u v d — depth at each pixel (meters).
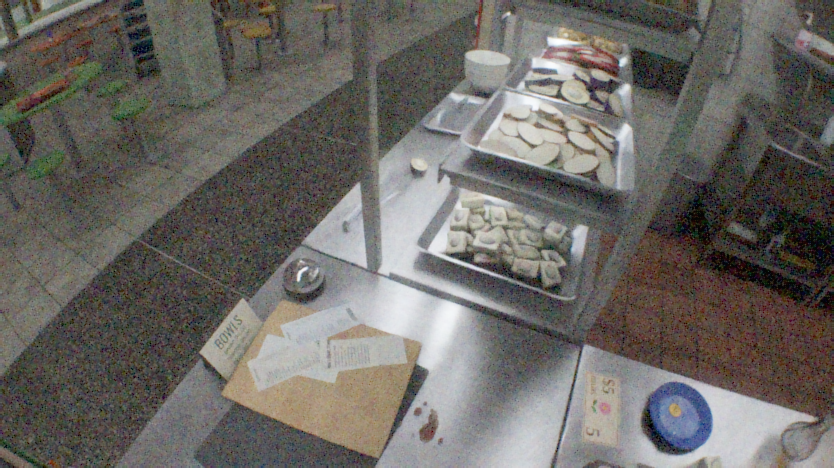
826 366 1.559
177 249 1.990
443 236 0.861
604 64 0.934
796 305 1.875
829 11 1.240
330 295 0.757
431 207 0.957
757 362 1.609
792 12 1.369
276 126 2.970
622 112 0.742
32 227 2.058
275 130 2.923
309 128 2.949
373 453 0.543
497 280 0.783
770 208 1.986
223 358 0.602
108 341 1.546
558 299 0.755
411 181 1.010
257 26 5.147
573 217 0.557
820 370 1.545
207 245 2.023
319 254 0.832
